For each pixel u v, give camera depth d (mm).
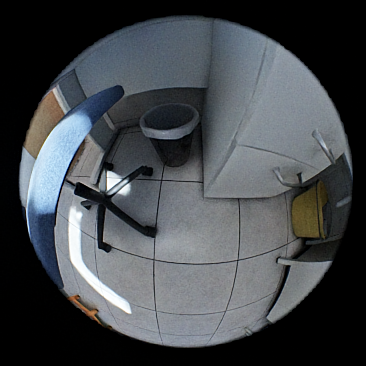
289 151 117
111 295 218
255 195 400
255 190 333
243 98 91
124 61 151
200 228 428
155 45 113
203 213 454
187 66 229
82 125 78
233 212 451
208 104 346
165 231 423
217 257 370
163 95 491
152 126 401
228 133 164
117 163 569
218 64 137
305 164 132
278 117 72
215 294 279
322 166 104
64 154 61
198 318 187
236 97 109
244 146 138
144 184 511
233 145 148
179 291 296
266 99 59
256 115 83
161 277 330
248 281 291
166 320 172
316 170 133
